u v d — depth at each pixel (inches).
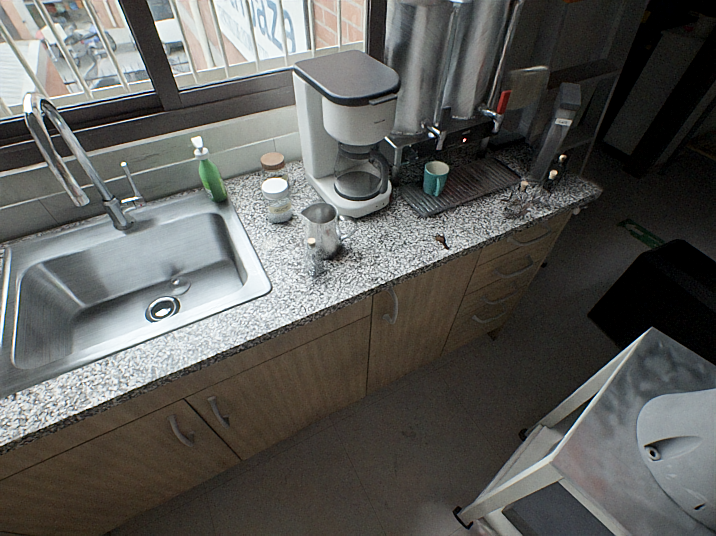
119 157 35.40
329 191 37.60
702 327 52.66
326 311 30.43
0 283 31.46
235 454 46.47
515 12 32.43
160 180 38.51
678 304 54.73
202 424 36.91
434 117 36.40
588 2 49.88
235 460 47.83
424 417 58.90
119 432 30.98
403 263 33.18
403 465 54.31
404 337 46.36
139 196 35.16
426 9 29.07
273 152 38.36
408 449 55.76
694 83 83.47
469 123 39.29
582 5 49.75
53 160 23.50
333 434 57.19
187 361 26.83
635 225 88.93
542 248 47.84
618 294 63.38
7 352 27.21
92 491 35.67
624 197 96.10
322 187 38.09
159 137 36.29
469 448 55.85
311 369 40.07
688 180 101.03
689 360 30.41
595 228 88.25
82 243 34.74
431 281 39.22
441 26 30.43
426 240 35.13
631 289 60.89
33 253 33.88
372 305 36.84
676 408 24.92
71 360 26.79
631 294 61.16
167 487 43.46
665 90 91.53
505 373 63.84
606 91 55.58
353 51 33.84
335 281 31.80
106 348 27.43
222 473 53.62
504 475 45.87
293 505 51.00
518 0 31.87
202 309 29.75
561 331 69.40
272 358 34.65
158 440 34.96
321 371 41.63
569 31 51.88
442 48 32.14
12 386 25.45
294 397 43.01
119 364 26.68
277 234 35.68
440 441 56.51
